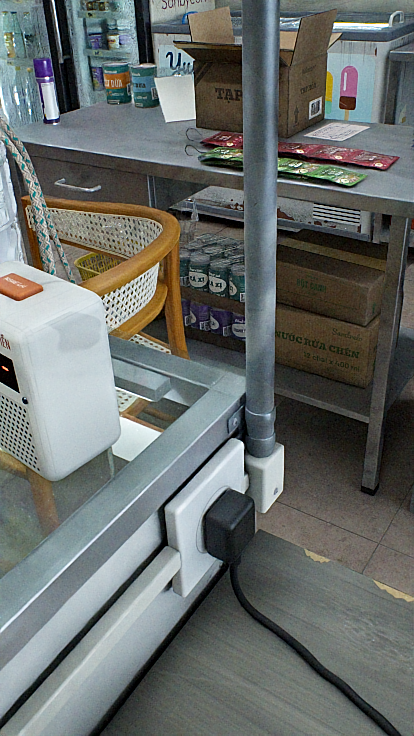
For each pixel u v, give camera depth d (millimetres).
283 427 1922
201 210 3217
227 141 1592
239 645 489
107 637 395
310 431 1901
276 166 392
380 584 529
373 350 1645
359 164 1426
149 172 1557
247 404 485
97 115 1945
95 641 391
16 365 359
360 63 2499
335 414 1962
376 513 1628
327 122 1764
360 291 1566
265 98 366
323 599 519
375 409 1546
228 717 445
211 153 1501
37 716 356
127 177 1616
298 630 498
